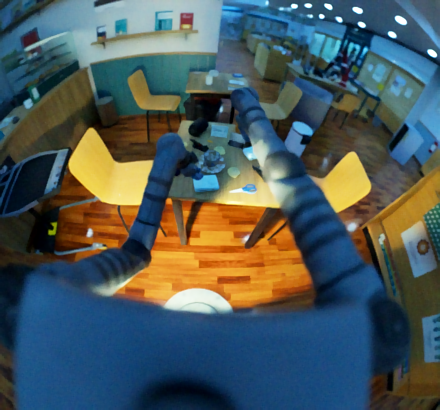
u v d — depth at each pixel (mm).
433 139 2506
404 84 2779
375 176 2318
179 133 1095
